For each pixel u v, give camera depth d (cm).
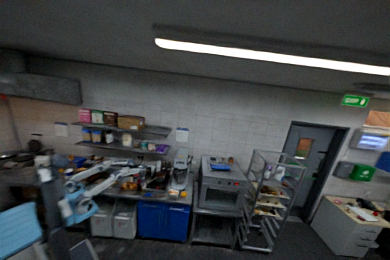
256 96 201.1
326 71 94.6
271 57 61.9
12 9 58.3
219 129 216.7
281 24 45.5
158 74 195.9
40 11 57.0
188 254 191.8
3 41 124.2
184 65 133.6
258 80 171.6
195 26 53.9
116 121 200.0
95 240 195.1
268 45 57.2
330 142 232.3
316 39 52.6
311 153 239.7
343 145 219.0
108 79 199.6
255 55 61.8
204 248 201.8
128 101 207.8
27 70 176.2
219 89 199.6
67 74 199.0
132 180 198.1
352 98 167.5
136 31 65.7
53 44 112.4
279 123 211.6
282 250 212.1
